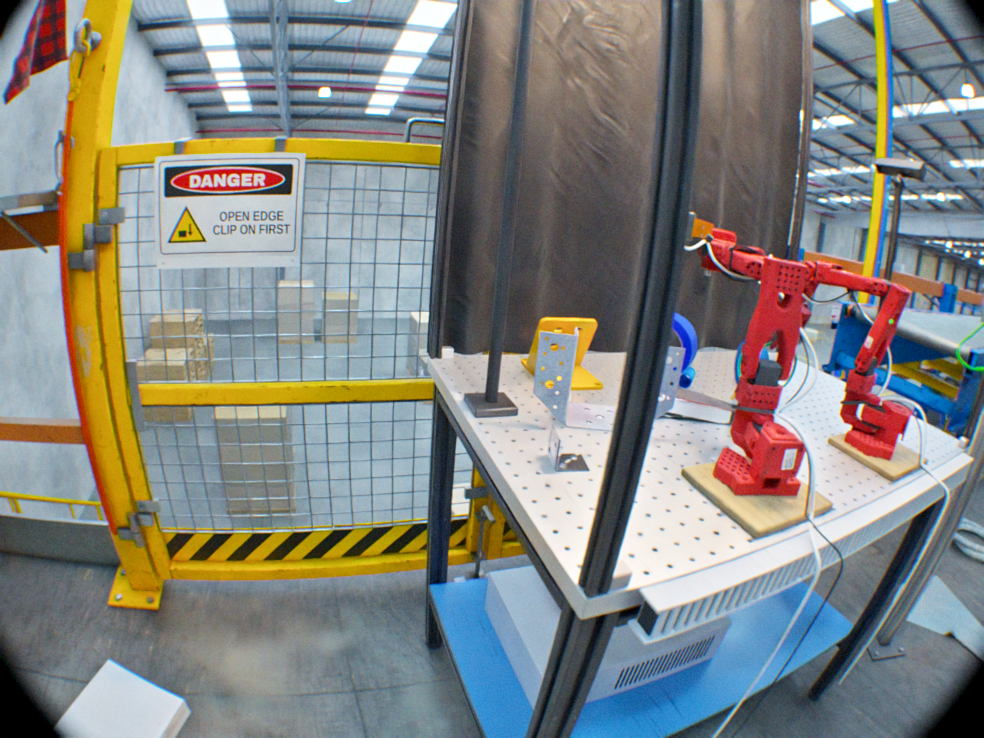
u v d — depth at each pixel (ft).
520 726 2.208
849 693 2.774
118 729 1.910
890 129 4.413
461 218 2.844
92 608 2.968
